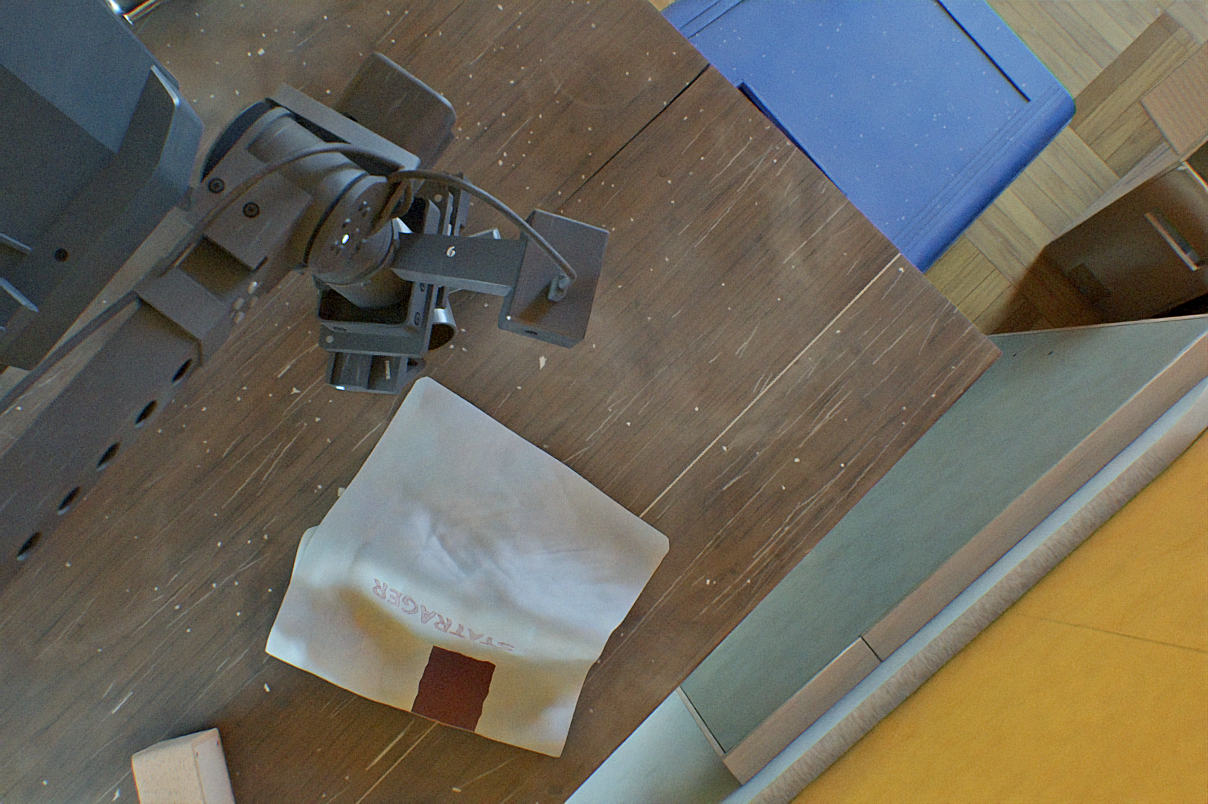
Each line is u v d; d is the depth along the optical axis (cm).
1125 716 74.1
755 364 105.3
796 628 127.3
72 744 103.0
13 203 88.1
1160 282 162.0
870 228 106.2
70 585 103.9
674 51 107.2
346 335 96.1
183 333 74.7
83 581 103.9
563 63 107.1
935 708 101.7
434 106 85.3
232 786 102.8
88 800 102.7
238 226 76.1
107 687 103.3
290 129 78.9
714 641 103.8
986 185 145.9
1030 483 115.2
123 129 94.5
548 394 105.1
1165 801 62.4
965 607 110.9
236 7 107.3
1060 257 180.5
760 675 123.4
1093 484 113.4
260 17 107.2
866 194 143.9
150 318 74.6
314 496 104.5
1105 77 184.9
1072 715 80.0
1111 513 111.1
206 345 75.8
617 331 105.5
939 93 147.0
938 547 118.2
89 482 73.3
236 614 103.8
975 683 99.7
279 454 104.7
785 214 106.2
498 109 106.8
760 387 105.2
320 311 95.2
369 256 89.0
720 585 104.1
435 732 103.2
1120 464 112.9
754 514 104.5
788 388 105.2
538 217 88.3
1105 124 184.4
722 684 129.0
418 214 96.9
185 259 76.1
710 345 105.4
